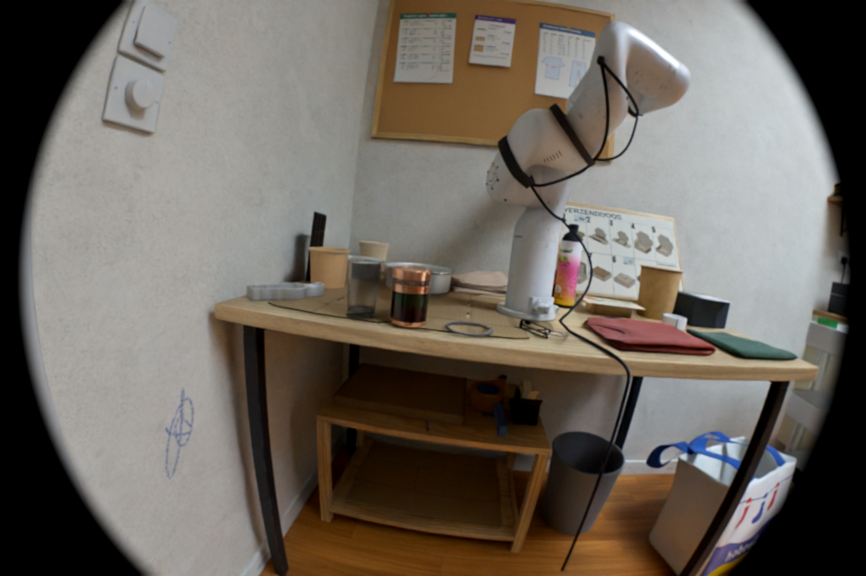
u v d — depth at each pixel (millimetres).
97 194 289
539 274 631
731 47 920
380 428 805
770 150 956
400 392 945
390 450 1159
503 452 1228
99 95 258
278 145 670
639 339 483
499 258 1140
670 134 1013
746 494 584
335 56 844
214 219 513
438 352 476
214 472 532
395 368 1115
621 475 1173
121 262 338
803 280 995
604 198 1074
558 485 897
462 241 1147
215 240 523
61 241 248
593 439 1028
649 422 1149
